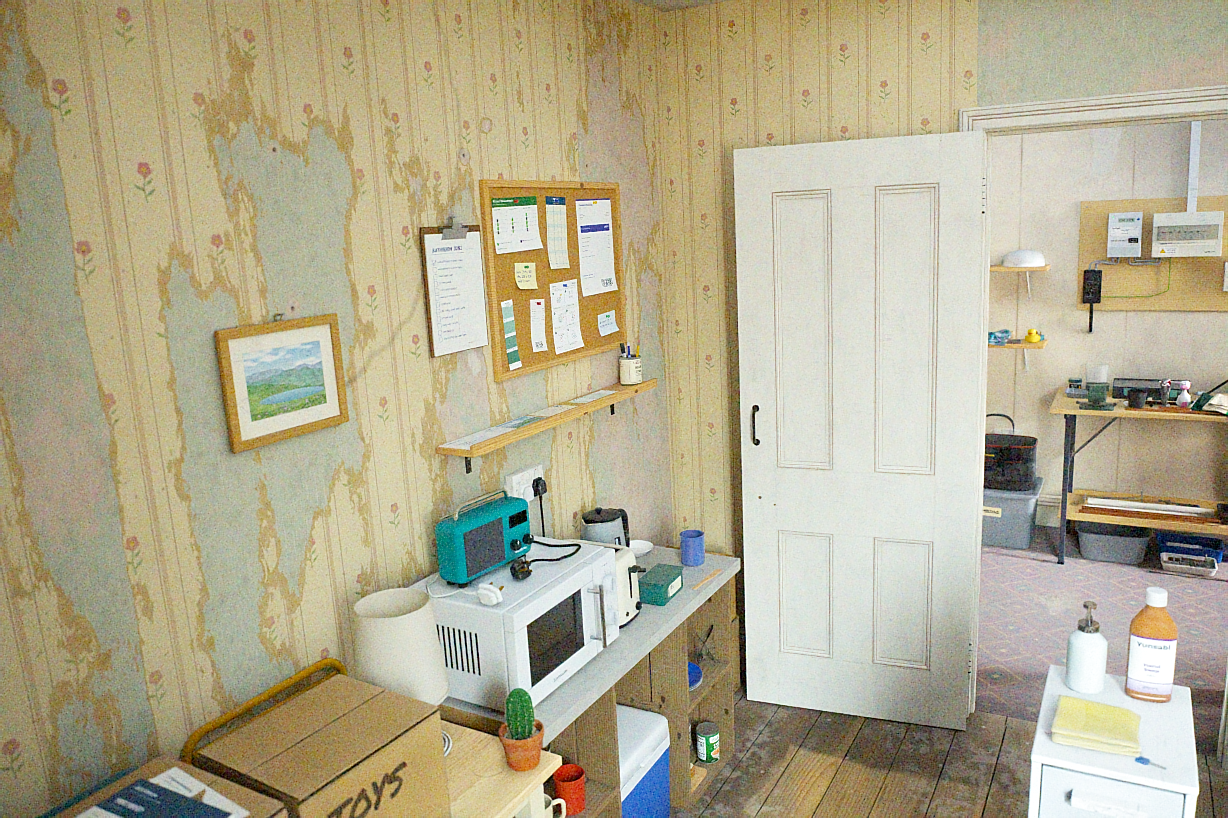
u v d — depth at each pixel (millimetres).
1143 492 4798
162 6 1599
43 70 1428
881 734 3137
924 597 3080
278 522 1894
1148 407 4270
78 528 1524
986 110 2762
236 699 1823
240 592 1819
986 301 2937
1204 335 4513
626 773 2475
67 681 1518
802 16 3012
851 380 3016
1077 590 4206
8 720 1435
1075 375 4857
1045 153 4716
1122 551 4464
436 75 2237
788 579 3259
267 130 1814
